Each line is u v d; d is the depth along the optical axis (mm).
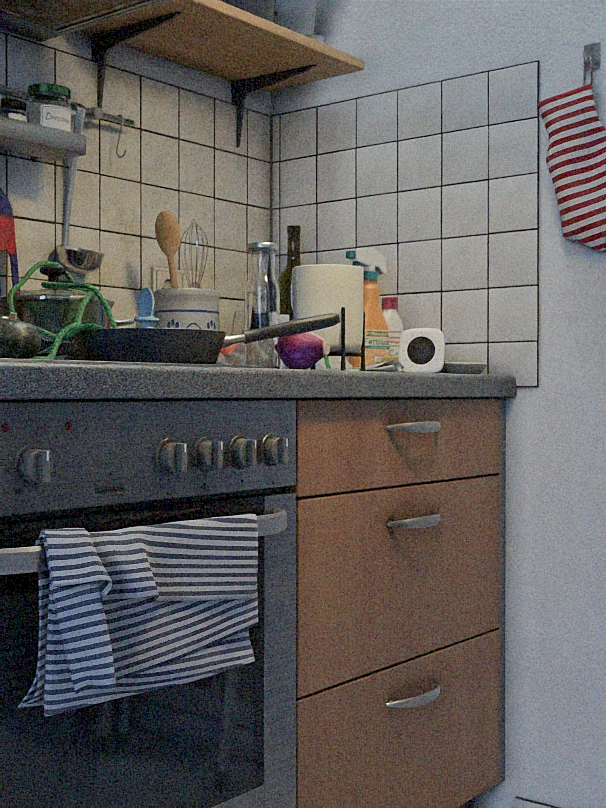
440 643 1838
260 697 1472
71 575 1118
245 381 1415
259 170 2340
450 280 2090
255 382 1430
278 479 1497
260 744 1473
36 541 1131
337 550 1607
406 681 1756
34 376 1150
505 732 2030
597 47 1904
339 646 1612
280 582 1502
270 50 2062
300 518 1537
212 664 1318
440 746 1840
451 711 1868
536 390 1985
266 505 1477
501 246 2021
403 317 2158
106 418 1253
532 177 1980
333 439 1597
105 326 1609
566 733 1953
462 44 2076
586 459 1925
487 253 2041
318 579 1571
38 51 1879
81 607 1128
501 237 2021
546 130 1969
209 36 1981
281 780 1506
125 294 2039
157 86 2101
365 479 1662
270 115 2375
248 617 1369
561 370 1954
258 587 1467
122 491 1273
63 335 1448
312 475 1558
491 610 1977
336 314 1545
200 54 2087
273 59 2118
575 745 1943
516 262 2002
